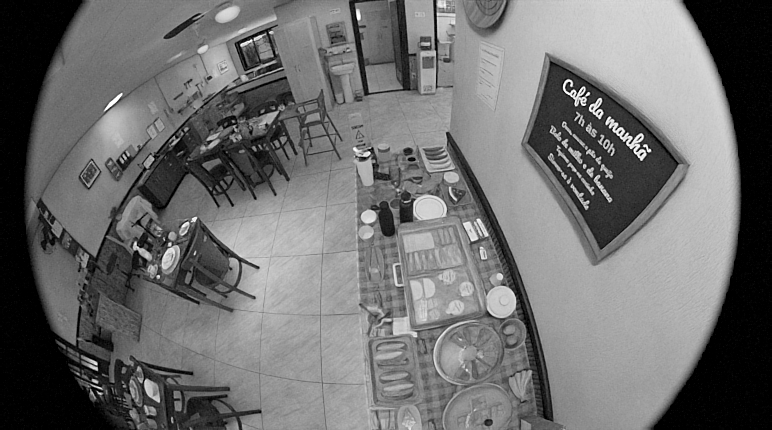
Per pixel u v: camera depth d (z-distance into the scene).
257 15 2.674
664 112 0.109
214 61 4.370
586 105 0.325
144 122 2.273
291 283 1.728
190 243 1.228
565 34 0.303
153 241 2.183
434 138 2.942
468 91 1.046
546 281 0.586
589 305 0.352
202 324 1.389
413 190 1.264
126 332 0.840
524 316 0.693
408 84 4.158
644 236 0.198
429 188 1.233
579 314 0.386
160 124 2.755
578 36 0.264
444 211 1.106
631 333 0.166
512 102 0.681
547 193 0.579
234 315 1.497
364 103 4.009
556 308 0.506
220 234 2.179
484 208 1.094
